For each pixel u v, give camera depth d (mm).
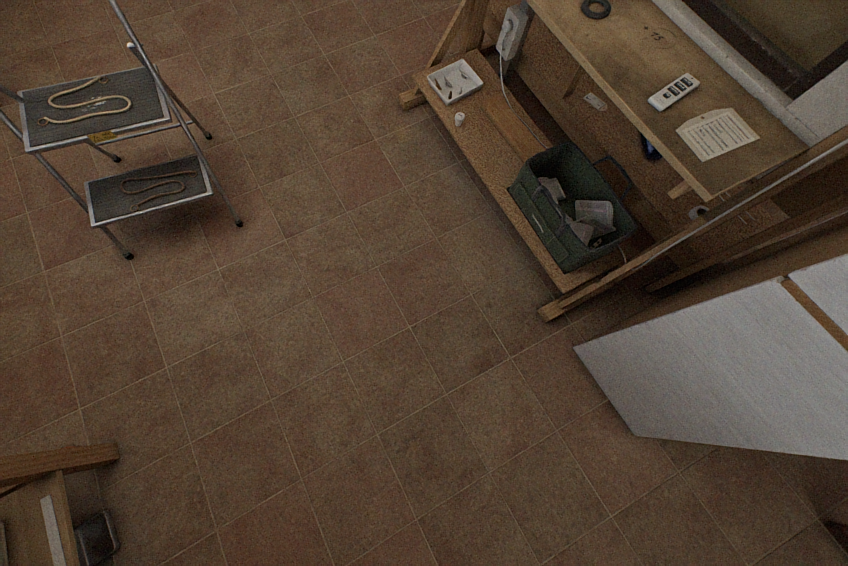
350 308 1583
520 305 1606
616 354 1310
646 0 1009
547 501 1367
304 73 2001
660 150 870
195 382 1471
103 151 1687
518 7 1502
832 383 763
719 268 1616
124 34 2046
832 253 737
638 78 924
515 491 1373
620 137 1537
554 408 1471
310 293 1602
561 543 1327
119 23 2069
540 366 1523
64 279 1596
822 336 738
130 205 1455
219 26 2088
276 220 1714
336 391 1470
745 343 876
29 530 1088
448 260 1667
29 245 1642
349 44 2076
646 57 946
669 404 1192
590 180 1412
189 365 1491
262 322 1556
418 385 1485
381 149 1858
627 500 1376
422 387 1483
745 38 903
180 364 1492
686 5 975
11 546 1076
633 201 1505
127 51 2009
